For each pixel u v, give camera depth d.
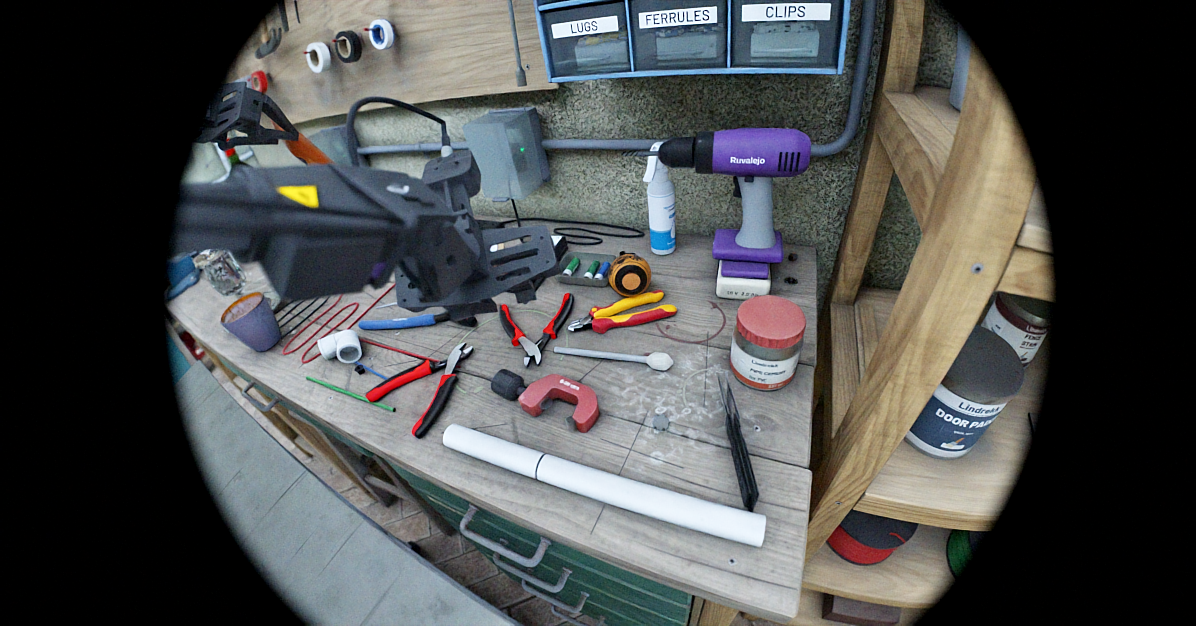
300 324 0.665
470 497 0.401
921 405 0.296
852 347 0.562
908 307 0.282
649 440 0.415
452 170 0.336
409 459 0.428
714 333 0.526
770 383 0.431
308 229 0.106
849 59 0.479
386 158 0.946
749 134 0.463
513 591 1.051
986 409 0.344
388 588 0.299
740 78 0.549
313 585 0.298
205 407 0.488
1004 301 0.461
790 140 0.448
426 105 0.795
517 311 0.614
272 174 0.162
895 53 0.400
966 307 0.232
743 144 0.463
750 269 0.545
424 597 0.293
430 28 0.634
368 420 0.478
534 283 0.656
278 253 0.153
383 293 0.708
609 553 0.333
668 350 0.512
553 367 0.514
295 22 0.721
